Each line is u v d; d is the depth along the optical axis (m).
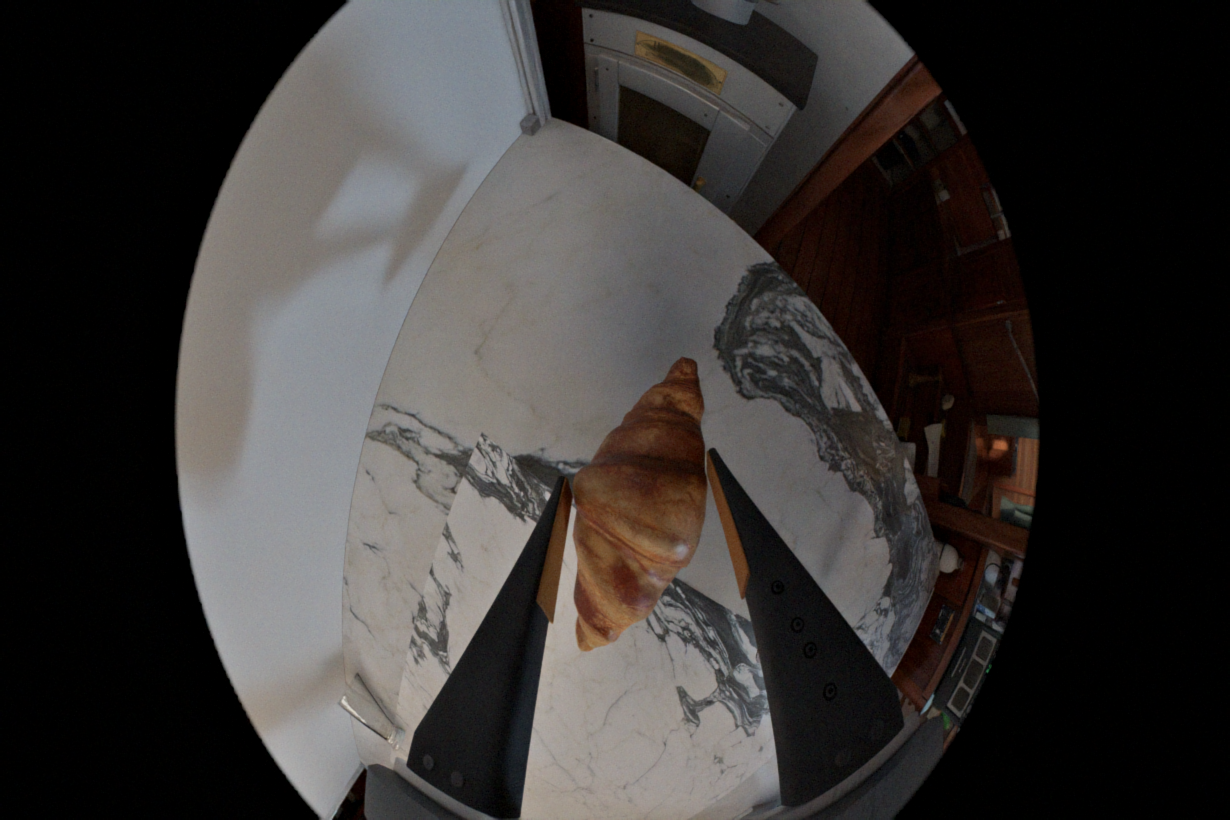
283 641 0.101
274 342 0.089
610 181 0.251
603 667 0.268
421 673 0.269
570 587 0.264
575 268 0.255
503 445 0.260
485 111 0.179
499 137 0.223
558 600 0.264
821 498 0.263
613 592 0.108
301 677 0.123
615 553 0.111
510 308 0.256
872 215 1.007
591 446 0.260
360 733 0.285
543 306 0.256
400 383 0.257
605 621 0.114
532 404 0.259
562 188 0.251
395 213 0.166
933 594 0.364
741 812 0.295
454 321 0.255
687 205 0.252
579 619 0.121
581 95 0.393
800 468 0.262
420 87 0.099
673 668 0.268
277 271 0.069
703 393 0.259
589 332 0.257
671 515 0.103
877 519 0.266
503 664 0.061
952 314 0.440
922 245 0.639
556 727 0.272
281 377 0.107
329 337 0.154
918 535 0.270
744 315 0.257
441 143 0.163
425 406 0.258
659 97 0.219
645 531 0.103
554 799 0.281
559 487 0.123
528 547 0.097
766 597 0.061
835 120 0.197
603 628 0.114
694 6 0.114
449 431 0.259
